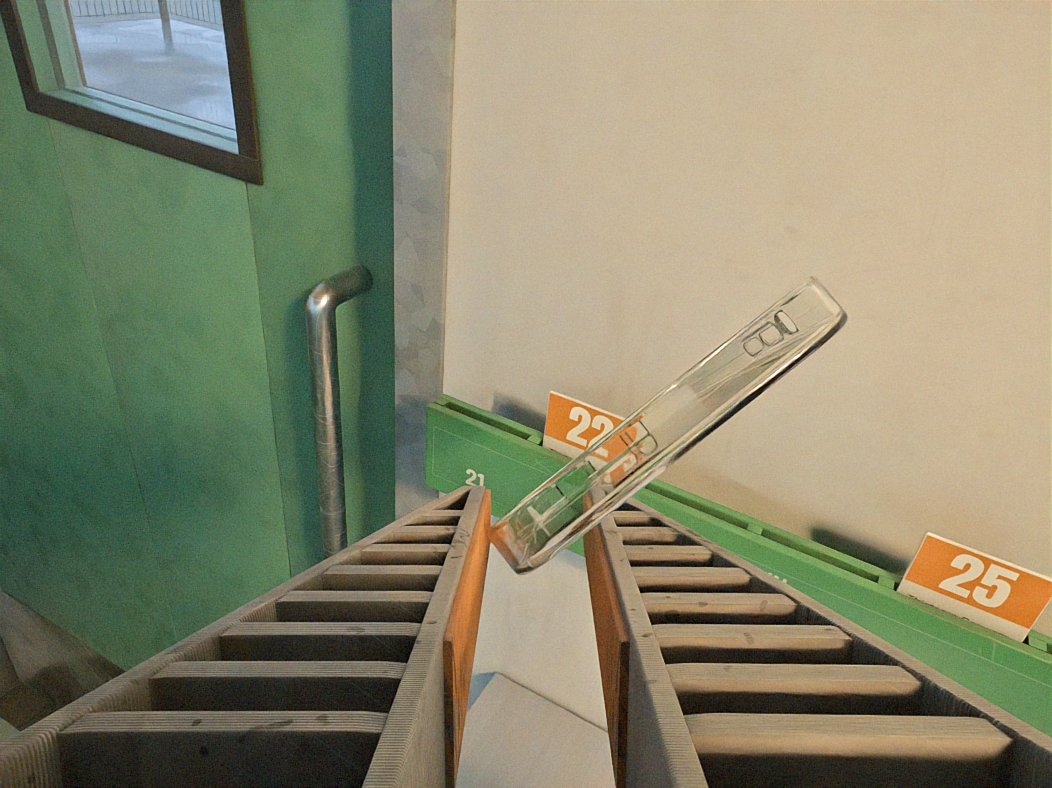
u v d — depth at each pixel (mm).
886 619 369
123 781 66
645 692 73
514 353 478
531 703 616
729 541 393
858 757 66
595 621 121
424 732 71
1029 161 307
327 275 615
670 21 347
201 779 66
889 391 375
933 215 332
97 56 6123
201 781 66
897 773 66
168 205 670
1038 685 346
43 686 1491
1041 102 297
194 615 1026
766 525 396
